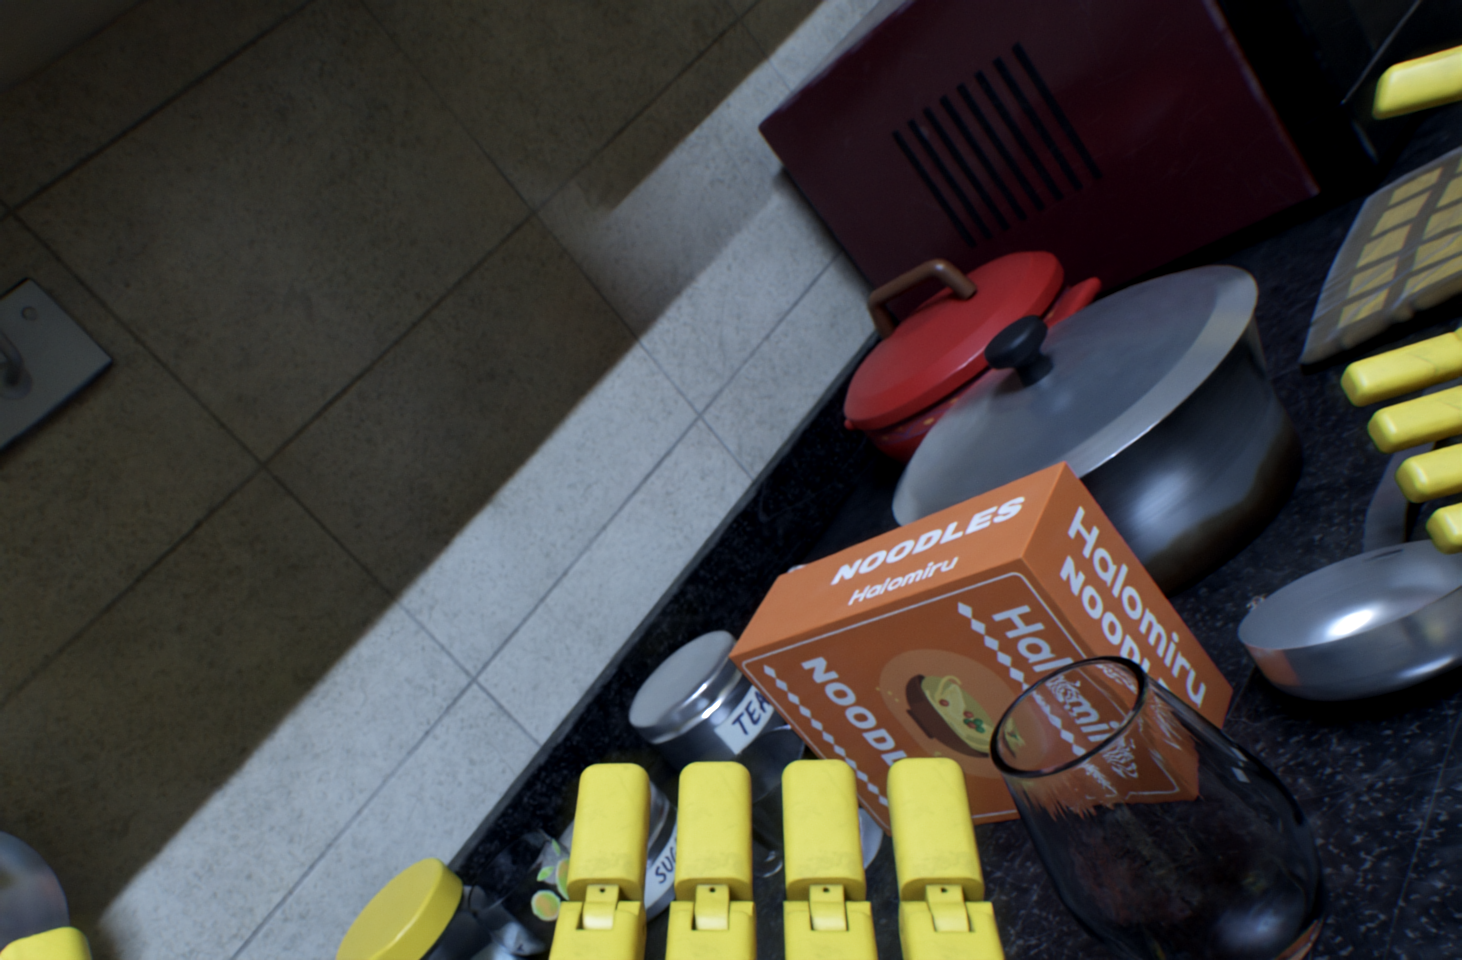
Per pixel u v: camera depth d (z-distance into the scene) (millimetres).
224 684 743
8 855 637
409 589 812
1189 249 836
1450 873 378
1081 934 461
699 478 948
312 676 772
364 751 783
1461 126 745
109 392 729
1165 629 482
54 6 679
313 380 795
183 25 779
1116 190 835
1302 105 738
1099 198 846
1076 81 799
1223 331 538
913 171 915
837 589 527
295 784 758
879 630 496
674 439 940
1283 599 481
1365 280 651
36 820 683
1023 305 775
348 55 835
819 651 524
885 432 842
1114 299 637
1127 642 463
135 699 716
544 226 901
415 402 830
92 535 715
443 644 820
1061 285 805
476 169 876
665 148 967
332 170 819
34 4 661
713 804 223
